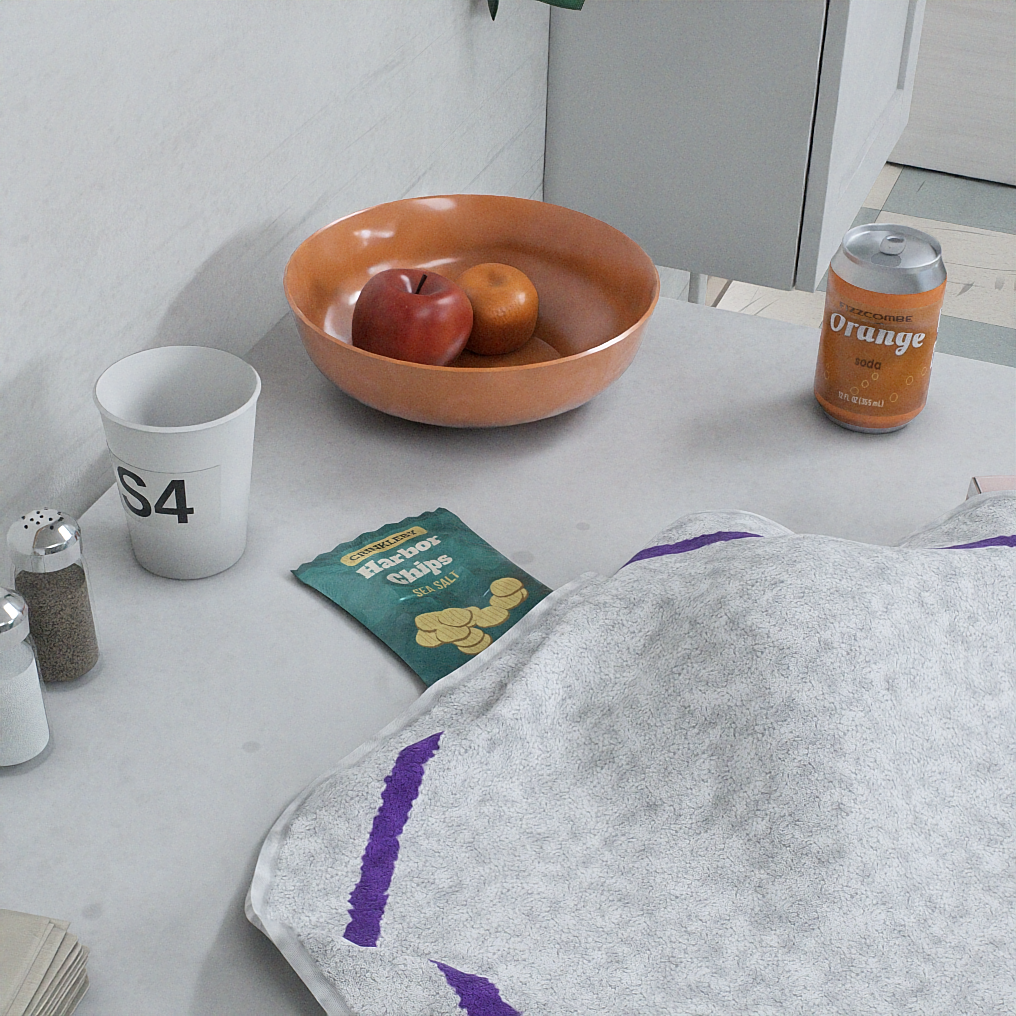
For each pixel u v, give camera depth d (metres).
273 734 0.907
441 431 1.129
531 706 0.878
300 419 1.136
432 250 1.234
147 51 1.068
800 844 0.826
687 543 0.961
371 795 0.846
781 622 0.867
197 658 0.952
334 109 1.316
